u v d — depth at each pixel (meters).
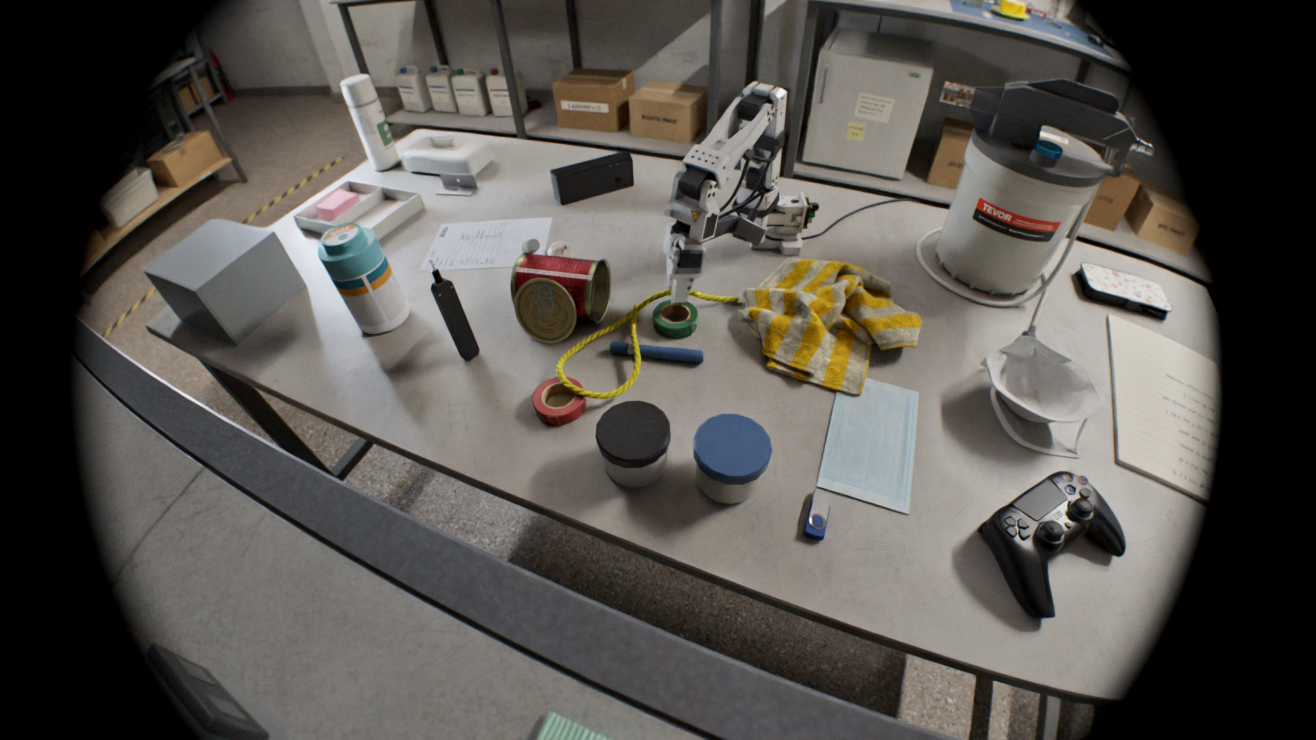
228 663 0.183
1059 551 0.425
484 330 0.713
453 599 0.205
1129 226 1.992
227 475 0.249
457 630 0.194
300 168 3.007
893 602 0.444
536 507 0.530
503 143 1.144
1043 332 0.667
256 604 0.201
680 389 0.625
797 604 0.449
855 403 0.595
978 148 0.626
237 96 4.466
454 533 1.335
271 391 0.658
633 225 0.880
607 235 0.862
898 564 0.467
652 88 2.585
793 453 0.556
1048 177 0.565
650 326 0.704
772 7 2.308
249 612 0.198
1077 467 0.522
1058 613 0.421
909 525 0.493
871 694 1.034
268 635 0.192
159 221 2.741
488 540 1.319
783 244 0.797
